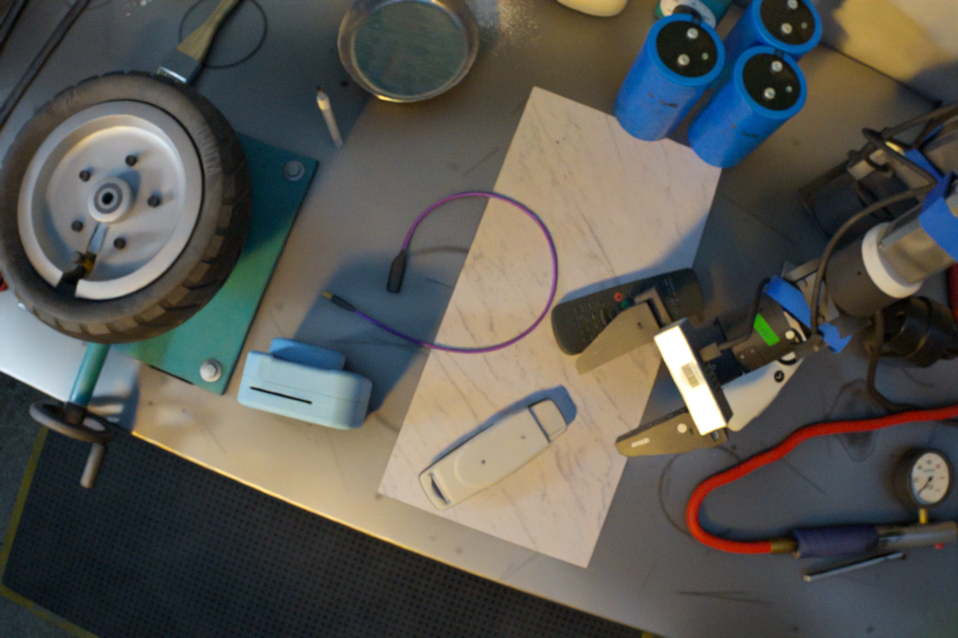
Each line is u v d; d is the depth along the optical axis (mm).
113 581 1539
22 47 765
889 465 749
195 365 723
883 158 618
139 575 1544
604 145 775
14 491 1562
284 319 741
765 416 749
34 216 601
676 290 740
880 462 749
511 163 768
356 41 765
